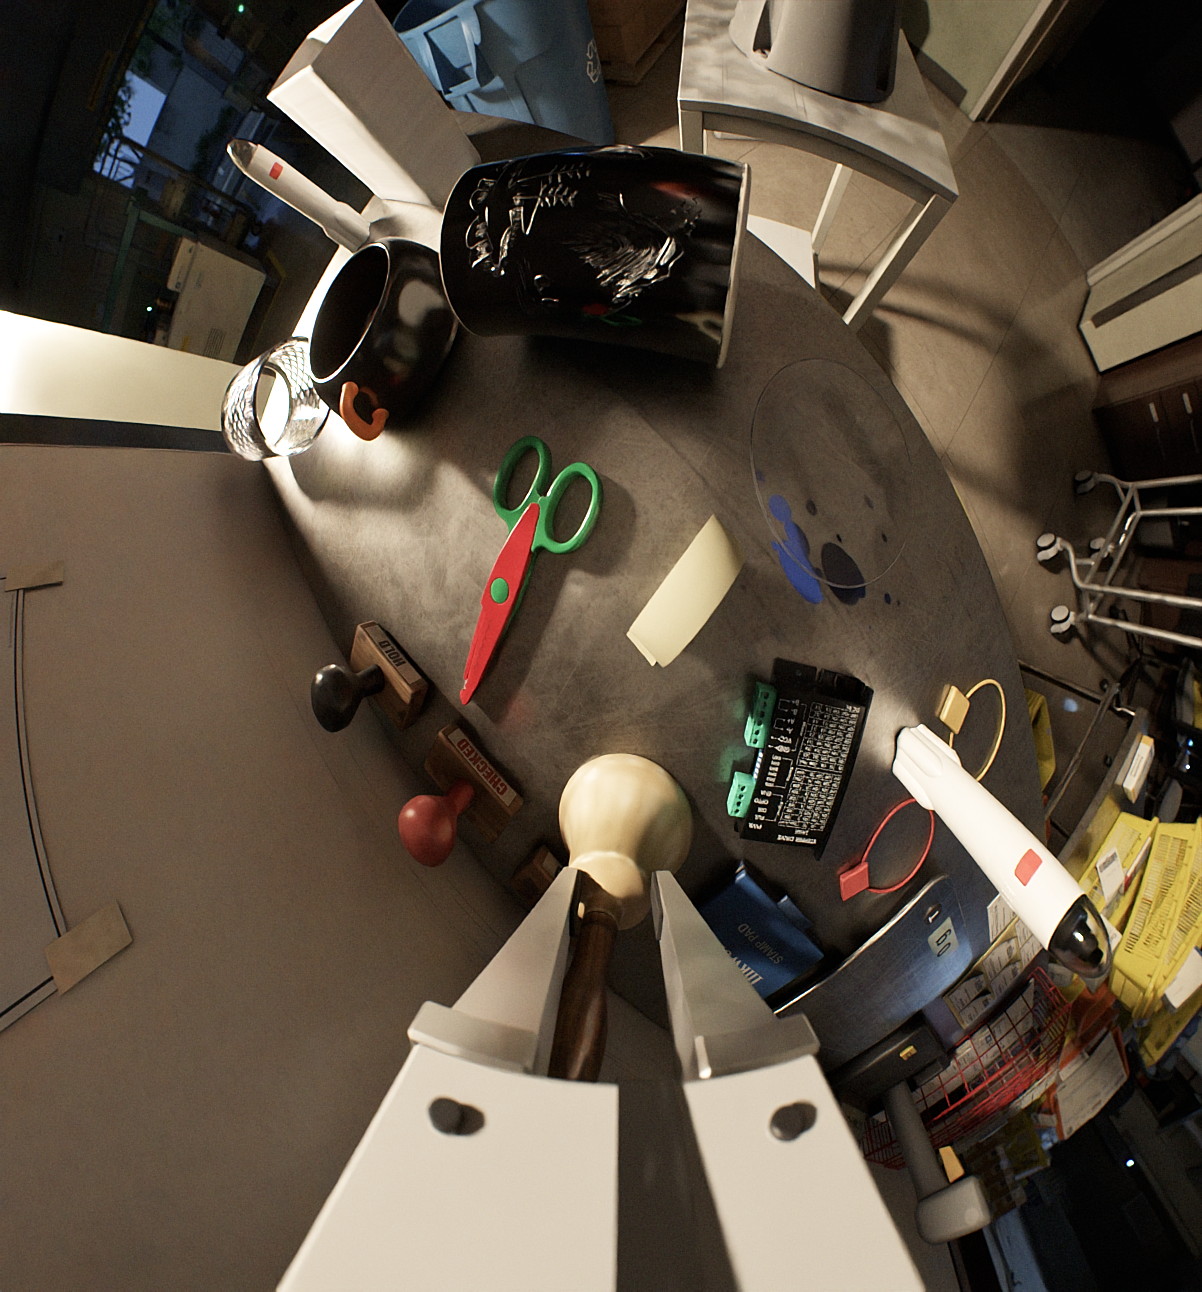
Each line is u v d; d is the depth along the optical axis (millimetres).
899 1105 148
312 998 96
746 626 176
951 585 139
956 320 592
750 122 171
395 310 131
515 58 316
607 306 110
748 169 65
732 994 71
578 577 191
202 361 353
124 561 84
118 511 81
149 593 101
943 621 144
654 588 183
